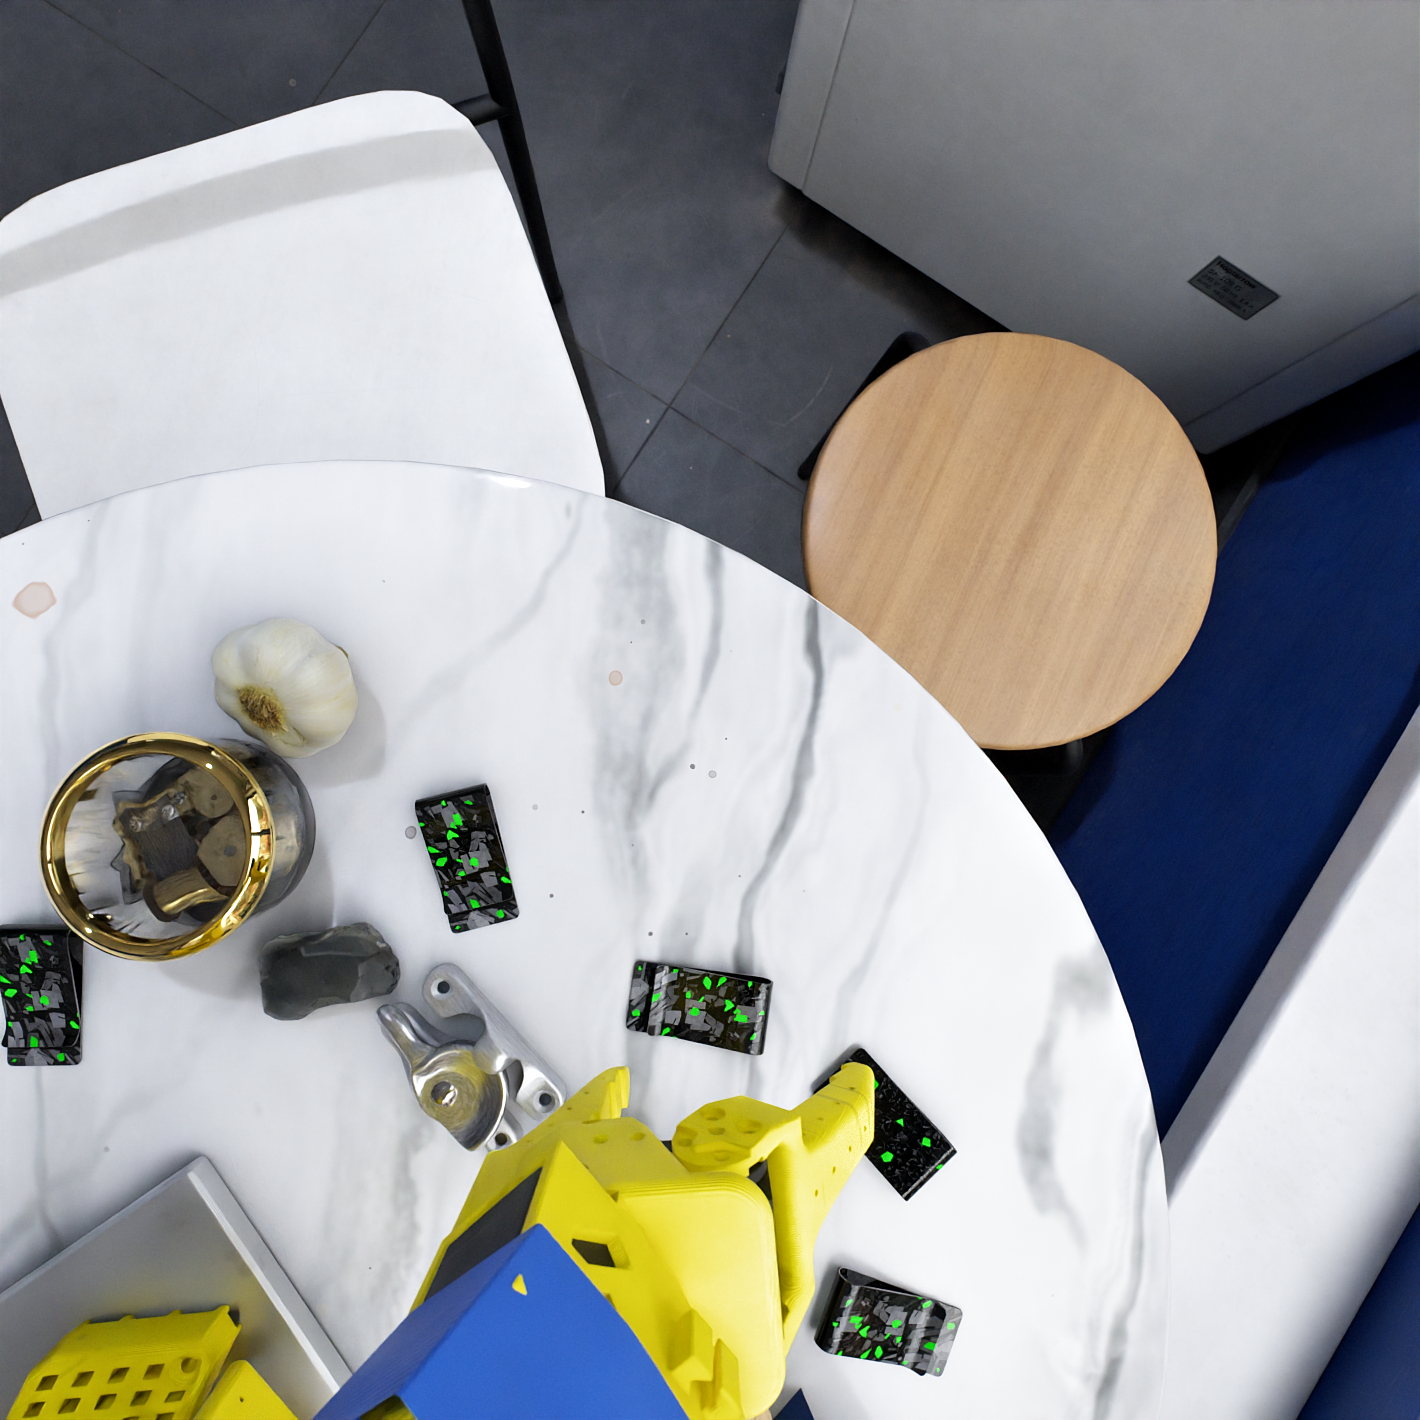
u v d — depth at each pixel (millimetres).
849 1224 296
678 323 1056
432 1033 288
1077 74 678
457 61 1056
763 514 1052
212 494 295
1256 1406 489
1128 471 604
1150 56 633
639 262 1057
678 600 301
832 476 595
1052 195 795
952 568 597
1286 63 586
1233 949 609
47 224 578
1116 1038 301
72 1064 286
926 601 595
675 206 1061
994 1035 300
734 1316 155
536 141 1057
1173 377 916
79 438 573
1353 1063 498
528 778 296
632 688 299
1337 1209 495
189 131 1040
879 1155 290
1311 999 498
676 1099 295
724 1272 155
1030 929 302
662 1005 293
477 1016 283
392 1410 110
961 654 594
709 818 298
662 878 297
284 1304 278
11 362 571
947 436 599
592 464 584
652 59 1066
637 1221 155
